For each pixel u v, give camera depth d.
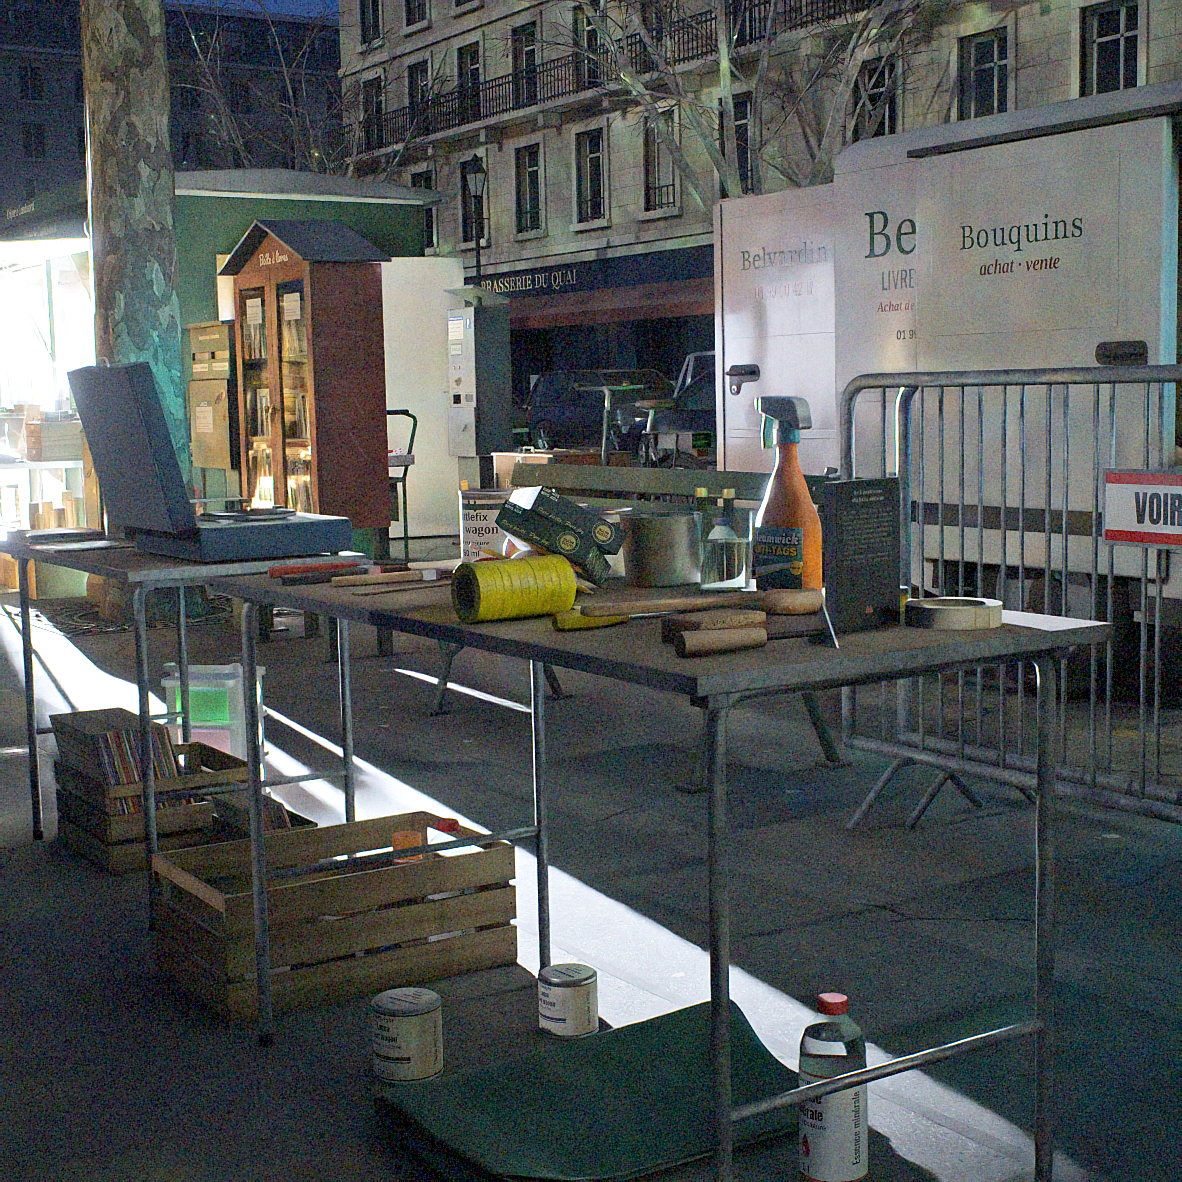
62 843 4.282
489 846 3.348
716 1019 1.872
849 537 2.052
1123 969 3.191
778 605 2.224
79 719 4.154
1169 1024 2.913
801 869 3.901
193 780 4.067
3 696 6.459
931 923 3.489
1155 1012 2.971
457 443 12.299
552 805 4.559
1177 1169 2.380
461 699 6.173
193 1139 2.550
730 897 3.699
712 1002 1.874
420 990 2.807
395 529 13.050
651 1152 2.420
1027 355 5.739
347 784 3.758
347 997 3.128
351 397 7.055
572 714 5.837
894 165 6.250
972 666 2.026
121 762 4.005
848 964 3.254
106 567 3.531
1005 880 3.778
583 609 2.034
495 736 5.493
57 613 8.944
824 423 6.856
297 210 12.587
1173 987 3.091
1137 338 5.366
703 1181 2.377
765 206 7.049
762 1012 3.014
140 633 3.488
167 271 8.569
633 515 2.659
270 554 3.594
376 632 7.973
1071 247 5.548
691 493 5.293
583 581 2.678
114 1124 2.609
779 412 2.349
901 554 4.438
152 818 3.531
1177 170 5.305
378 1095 2.552
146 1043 2.936
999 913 3.545
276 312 7.211
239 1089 2.731
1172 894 3.648
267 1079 2.768
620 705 5.983
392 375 12.930
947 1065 2.761
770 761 5.033
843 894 3.702
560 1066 2.647
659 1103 2.593
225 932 2.992
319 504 7.019
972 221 5.890
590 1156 2.412
